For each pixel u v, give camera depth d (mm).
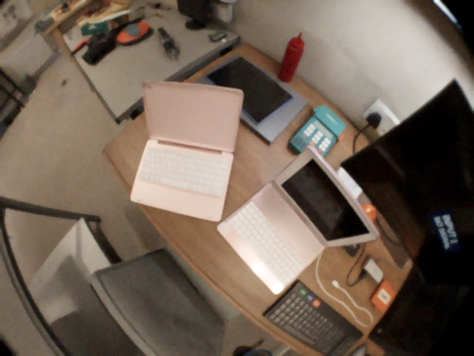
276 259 433
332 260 432
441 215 164
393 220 303
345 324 352
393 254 419
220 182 491
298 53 457
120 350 703
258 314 397
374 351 297
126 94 565
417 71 231
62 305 764
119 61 622
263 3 442
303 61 537
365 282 402
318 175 331
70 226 1157
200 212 469
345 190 290
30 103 1581
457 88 65
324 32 387
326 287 410
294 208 455
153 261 532
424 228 217
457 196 119
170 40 595
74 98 1518
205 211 470
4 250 274
